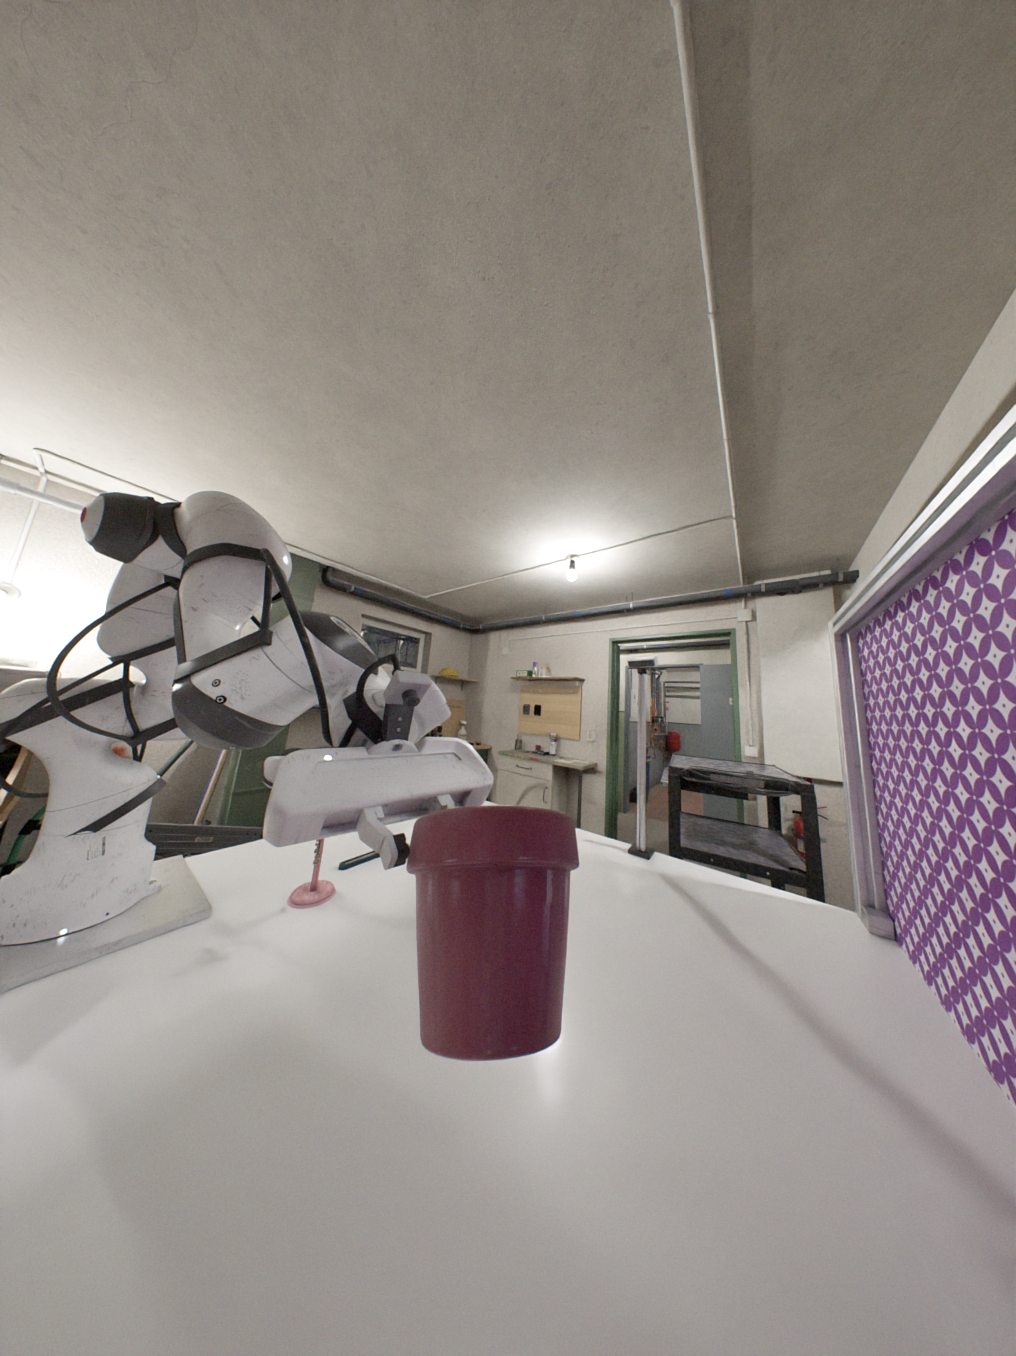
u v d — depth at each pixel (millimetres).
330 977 436
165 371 1016
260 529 429
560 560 2107
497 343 875
